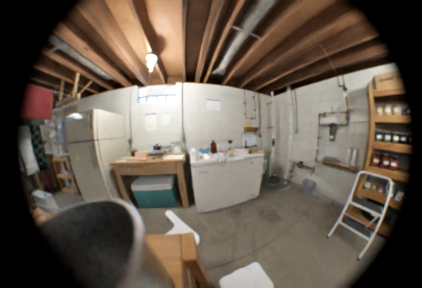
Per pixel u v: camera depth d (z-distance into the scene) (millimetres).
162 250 143
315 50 531
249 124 1934
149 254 60
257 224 910
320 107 1084
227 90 1820
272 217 966
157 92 1502
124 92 1230
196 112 1706
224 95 1816
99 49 400
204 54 871
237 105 1925
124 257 80
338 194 749
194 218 1077
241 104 1950
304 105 1395
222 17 493
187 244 176
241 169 1250
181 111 1624
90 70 539
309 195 1131
